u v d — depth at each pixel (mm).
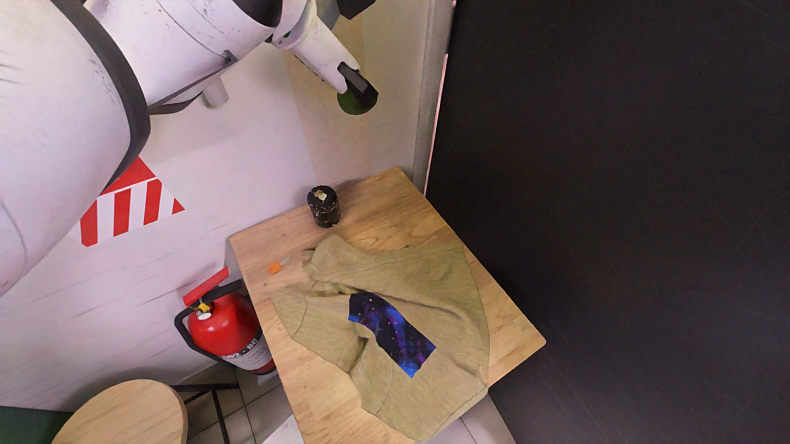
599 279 524
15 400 766
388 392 548
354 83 436
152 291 745
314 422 522
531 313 744
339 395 546
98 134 101
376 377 562
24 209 81
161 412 764
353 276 648
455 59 674
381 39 590
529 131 553
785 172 287
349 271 655
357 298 610
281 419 1149
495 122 626
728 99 305
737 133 307
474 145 719
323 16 401
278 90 556
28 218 83
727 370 391
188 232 676
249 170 644
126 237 607
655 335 465
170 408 769
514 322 624
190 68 262
